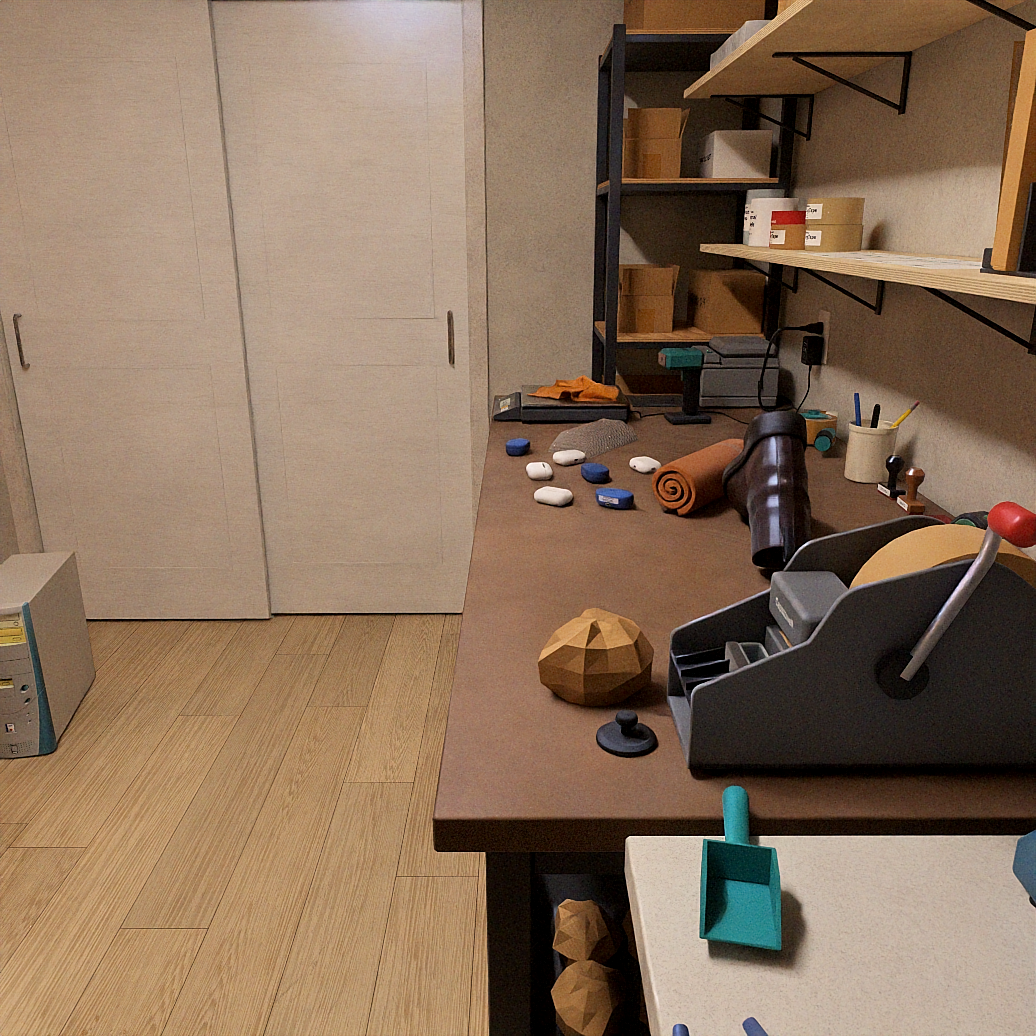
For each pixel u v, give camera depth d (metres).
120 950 1.771
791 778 0.757
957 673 0.727
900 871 0.649
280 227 2.844
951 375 1.472
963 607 0.708
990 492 1.351
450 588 3.230
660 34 2.191
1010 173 0.912
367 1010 1.633
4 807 2.207
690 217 2.767
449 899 1.900
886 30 1.436
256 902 1.894
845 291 1.751
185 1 2.607
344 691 2.745
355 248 2.864
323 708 2.650
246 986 1.686
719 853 0.635
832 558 0.813
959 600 0.691
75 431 3.006
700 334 2.480
